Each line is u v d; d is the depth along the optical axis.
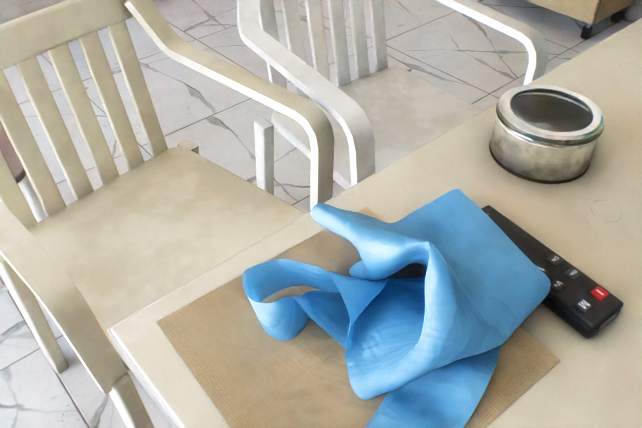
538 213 0.644
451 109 1.398
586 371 0.493
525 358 0.503
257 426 0.459
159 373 0.497
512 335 0.521
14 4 2.457
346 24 2.767
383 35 1.507
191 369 0.499
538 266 0.553
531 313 0.540
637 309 0.541
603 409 0.466
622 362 0.498
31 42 1.004
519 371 0.493
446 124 1.350
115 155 2.001
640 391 0.477
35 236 1.086
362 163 1.046
